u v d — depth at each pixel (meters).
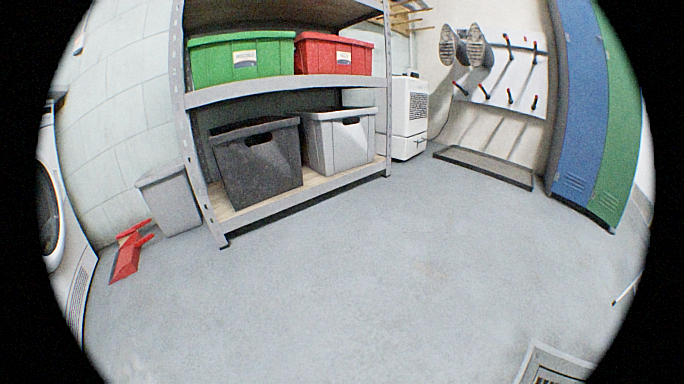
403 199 0.792
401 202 0.772
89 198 0.305
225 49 0.400
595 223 0.360
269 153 0.589
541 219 0.538
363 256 0.527
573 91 0.363
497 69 0.912
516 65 0.778
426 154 1.321
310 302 0.395
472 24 0.655
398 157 1.144
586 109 0.324
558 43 0.383
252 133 0.519
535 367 0.110
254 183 0.587
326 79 0.596
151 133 0.533
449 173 1.009
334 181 0.774
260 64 0.492
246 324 0.324
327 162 0.758
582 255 0.283
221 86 0.401
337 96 1.113
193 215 0.620
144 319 0.227
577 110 0.380
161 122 0.554
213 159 0.784
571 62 0.298
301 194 0.692
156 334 0.209
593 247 0.269
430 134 1.667
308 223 0.677
